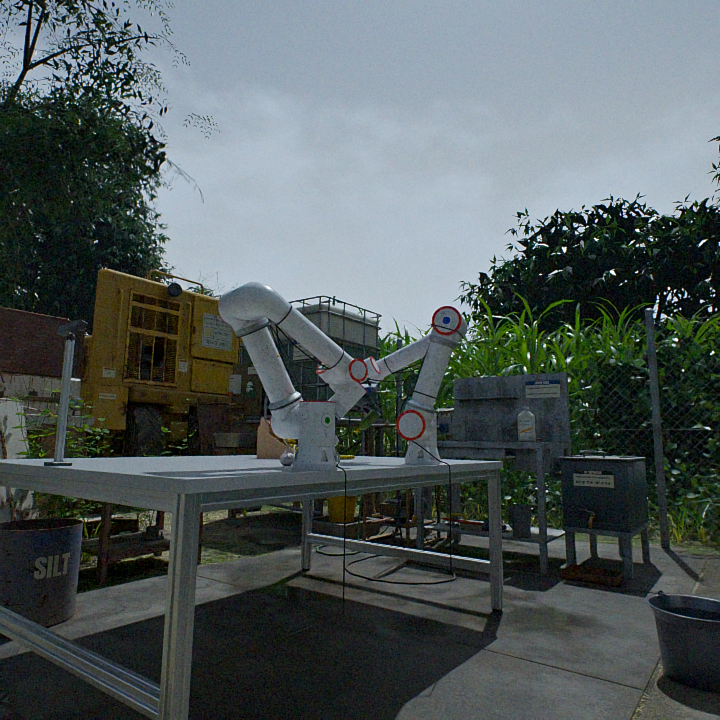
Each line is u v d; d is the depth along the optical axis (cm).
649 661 197.6
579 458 342.7
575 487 343.0
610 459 331.9
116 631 220.0
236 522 510.9
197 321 709.2
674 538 452.3
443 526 389.9
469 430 436.3
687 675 177.5
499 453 357.1
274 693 168.3
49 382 505.7
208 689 170.4
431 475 210.5
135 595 270.5
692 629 176.8
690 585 305.9
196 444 683.4
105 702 161.2
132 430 624.9
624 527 323.5
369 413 240.9
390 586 293.1
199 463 196.1
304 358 503.3
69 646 148.8
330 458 164.5
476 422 433.6
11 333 482.5
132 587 284.8
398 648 206.3
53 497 270.1
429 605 260.2
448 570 328.2
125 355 626.5
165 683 117.6
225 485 130.0
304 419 166.5
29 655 194.9
